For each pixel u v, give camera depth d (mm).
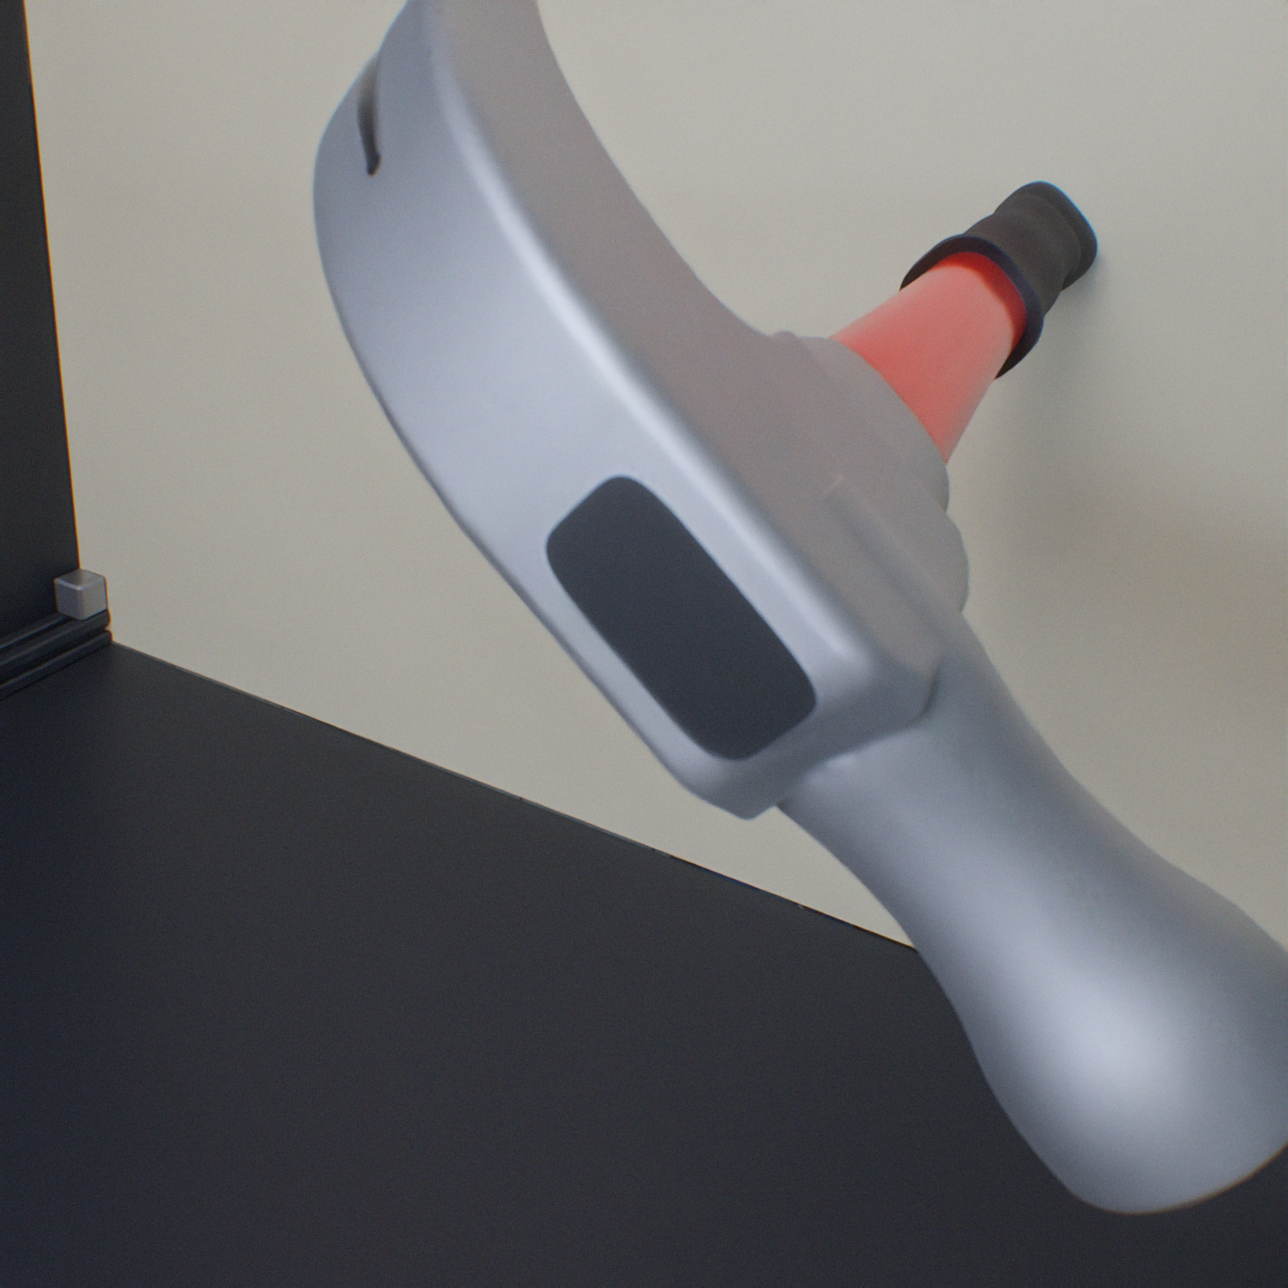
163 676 596
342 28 430
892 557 95
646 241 98
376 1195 360
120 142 489
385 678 552
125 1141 364
